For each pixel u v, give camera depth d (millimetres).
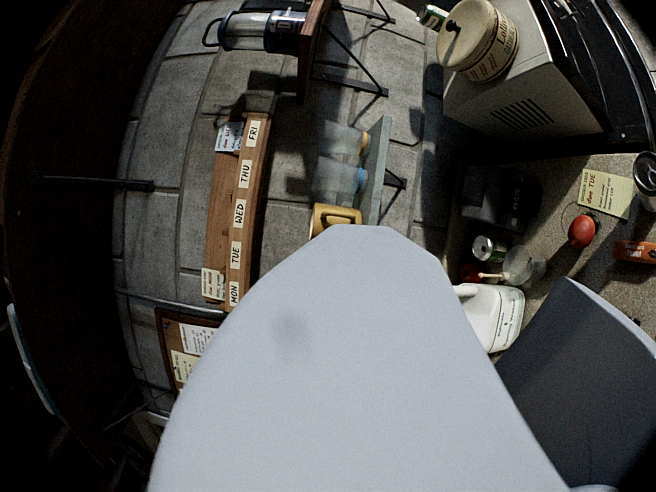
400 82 537
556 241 341
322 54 484
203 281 512
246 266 489
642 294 127
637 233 149
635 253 146
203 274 510
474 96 353
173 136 445
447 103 448
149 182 444
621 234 185
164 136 438
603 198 223
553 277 340
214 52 421
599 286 226
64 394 154
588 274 255
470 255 615
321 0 226
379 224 589
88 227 332
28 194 117
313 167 535
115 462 446
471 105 386
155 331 508
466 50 256
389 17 476
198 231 501
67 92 137
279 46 325
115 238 443
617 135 183
